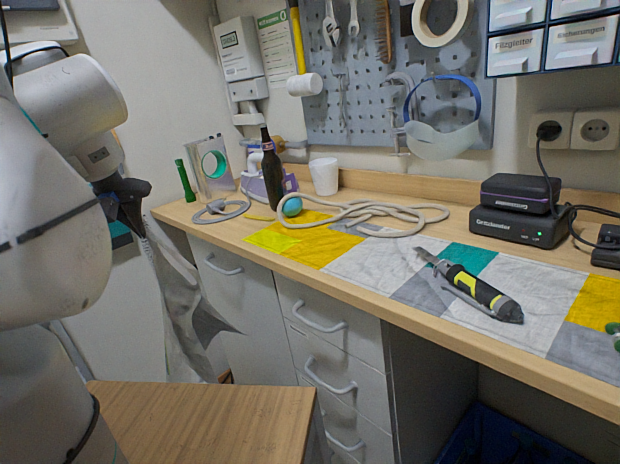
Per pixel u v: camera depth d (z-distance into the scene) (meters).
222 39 1.215
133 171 1.192
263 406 0.537
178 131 1.269
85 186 0.286
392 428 0.730
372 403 0.740
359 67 0.921
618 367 0.395
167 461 0.482
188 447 0.495
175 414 0.549
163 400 0.578
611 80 0.606
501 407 1.049
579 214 0.699
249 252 0.816
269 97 1.250
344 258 0.712
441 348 0.825
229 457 0.472
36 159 0.234
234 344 1.241
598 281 0.530
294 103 1.172
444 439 0.958
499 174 0.700
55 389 0.302
